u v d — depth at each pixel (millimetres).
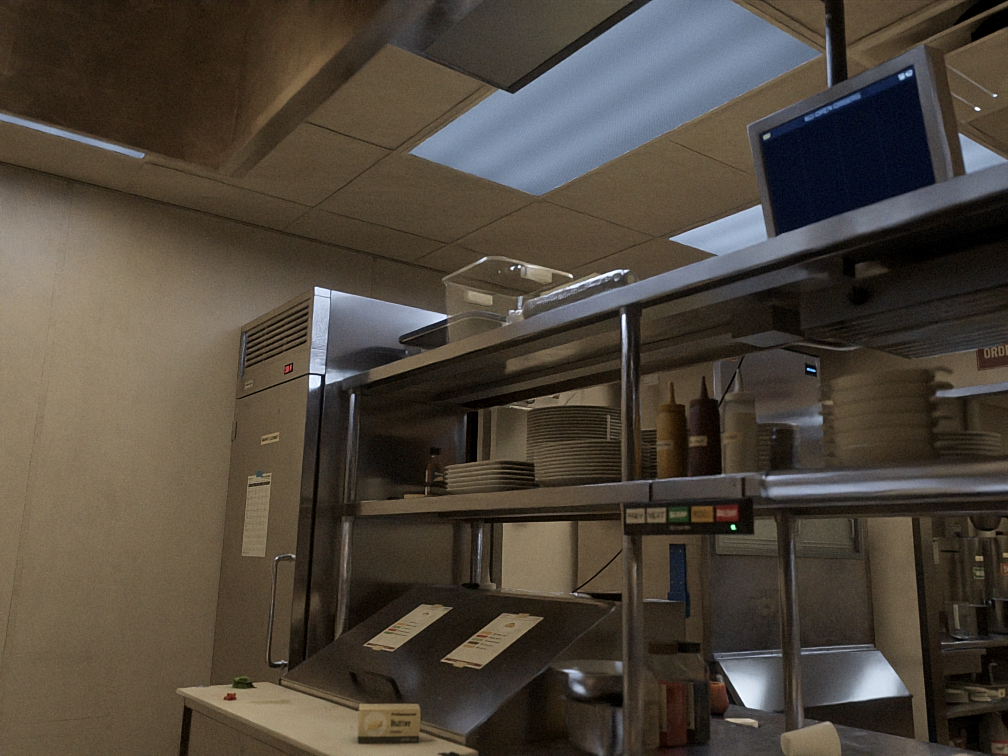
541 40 2020
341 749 1702
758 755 1806
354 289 3774
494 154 2856
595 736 1742
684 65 2323
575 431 2335
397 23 1238
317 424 2836
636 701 1682
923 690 4284
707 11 2095
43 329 3031
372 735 1763
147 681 3062
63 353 3057
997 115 2555
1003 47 2185
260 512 3009
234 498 3234
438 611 2513
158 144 1666
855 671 3940
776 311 1851
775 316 1847
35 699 2859
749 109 2543
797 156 1781
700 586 3591
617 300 1852
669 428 1736
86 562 3003
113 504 3080
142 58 1673
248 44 1775
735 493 1528
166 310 3287
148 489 3155
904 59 1591
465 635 2264
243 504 3151
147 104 1666
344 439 2882
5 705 2810
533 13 1921
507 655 2047
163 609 3126
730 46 2234
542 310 2095
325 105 2577
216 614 3214
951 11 2145
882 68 1624
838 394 1462
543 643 2031
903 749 2165
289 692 2376
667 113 2571
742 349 2268
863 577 4258
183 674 3135
